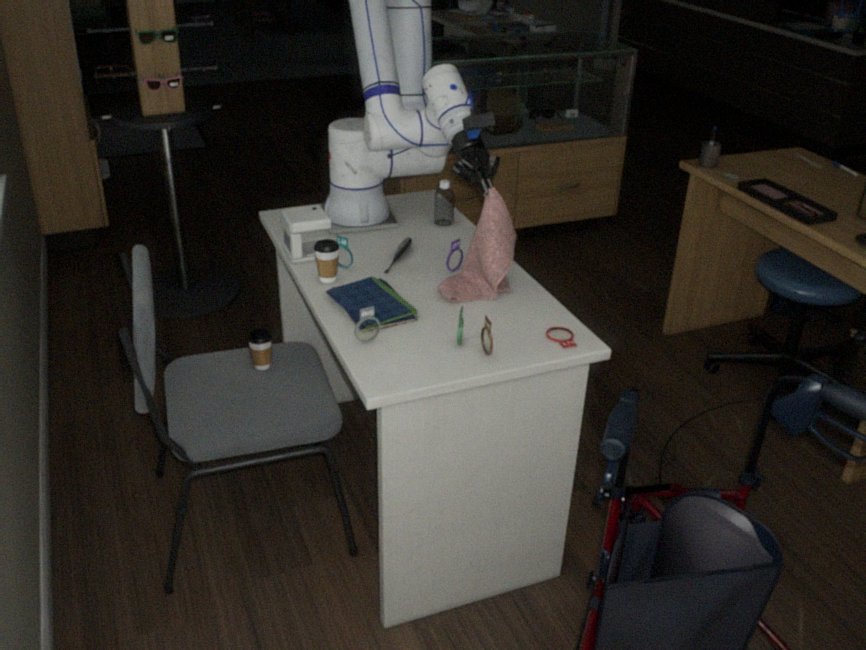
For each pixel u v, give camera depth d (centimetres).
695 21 660.1
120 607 221.4
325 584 230.8
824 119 558.0
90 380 314.1
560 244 431.1
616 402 310.0
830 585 233.5
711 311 356.5
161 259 405.5
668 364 333.5
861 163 560.6
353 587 230.1
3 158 301.4
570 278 397.6
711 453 284.8
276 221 258.5
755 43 604.3
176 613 220.4
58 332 343.9
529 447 206.1
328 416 222.5
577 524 253.7
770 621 222.2
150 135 572.9
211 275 386.6
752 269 353.9
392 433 187.5
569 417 206.4
